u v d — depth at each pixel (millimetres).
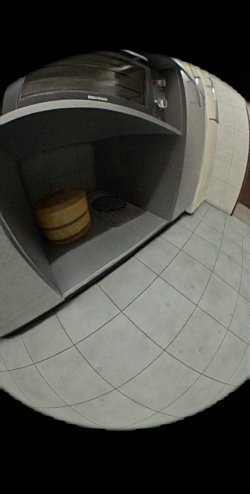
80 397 90
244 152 361
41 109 53
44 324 282
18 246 132
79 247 391
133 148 416
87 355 224
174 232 623
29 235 241
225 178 683
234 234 602
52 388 93
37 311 199
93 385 141
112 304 358
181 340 242
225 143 472
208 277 399
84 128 212
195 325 269
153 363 199
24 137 118
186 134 230
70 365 188
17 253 122
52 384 108
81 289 385
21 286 146
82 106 81
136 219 506
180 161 311
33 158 400
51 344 232
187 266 453
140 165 446
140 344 254
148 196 509
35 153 390
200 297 342
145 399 90
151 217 518
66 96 72
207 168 544
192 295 355
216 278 387
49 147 395
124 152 464
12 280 128
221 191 785
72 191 392
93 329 292
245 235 591
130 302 362
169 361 195
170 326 286
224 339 187
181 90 100
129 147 427
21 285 145
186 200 506
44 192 557
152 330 284
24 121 58
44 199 363
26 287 155
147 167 427
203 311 299
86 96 91
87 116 125
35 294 176
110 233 441
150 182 459
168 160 341
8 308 133
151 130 257
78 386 129
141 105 159
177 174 351
